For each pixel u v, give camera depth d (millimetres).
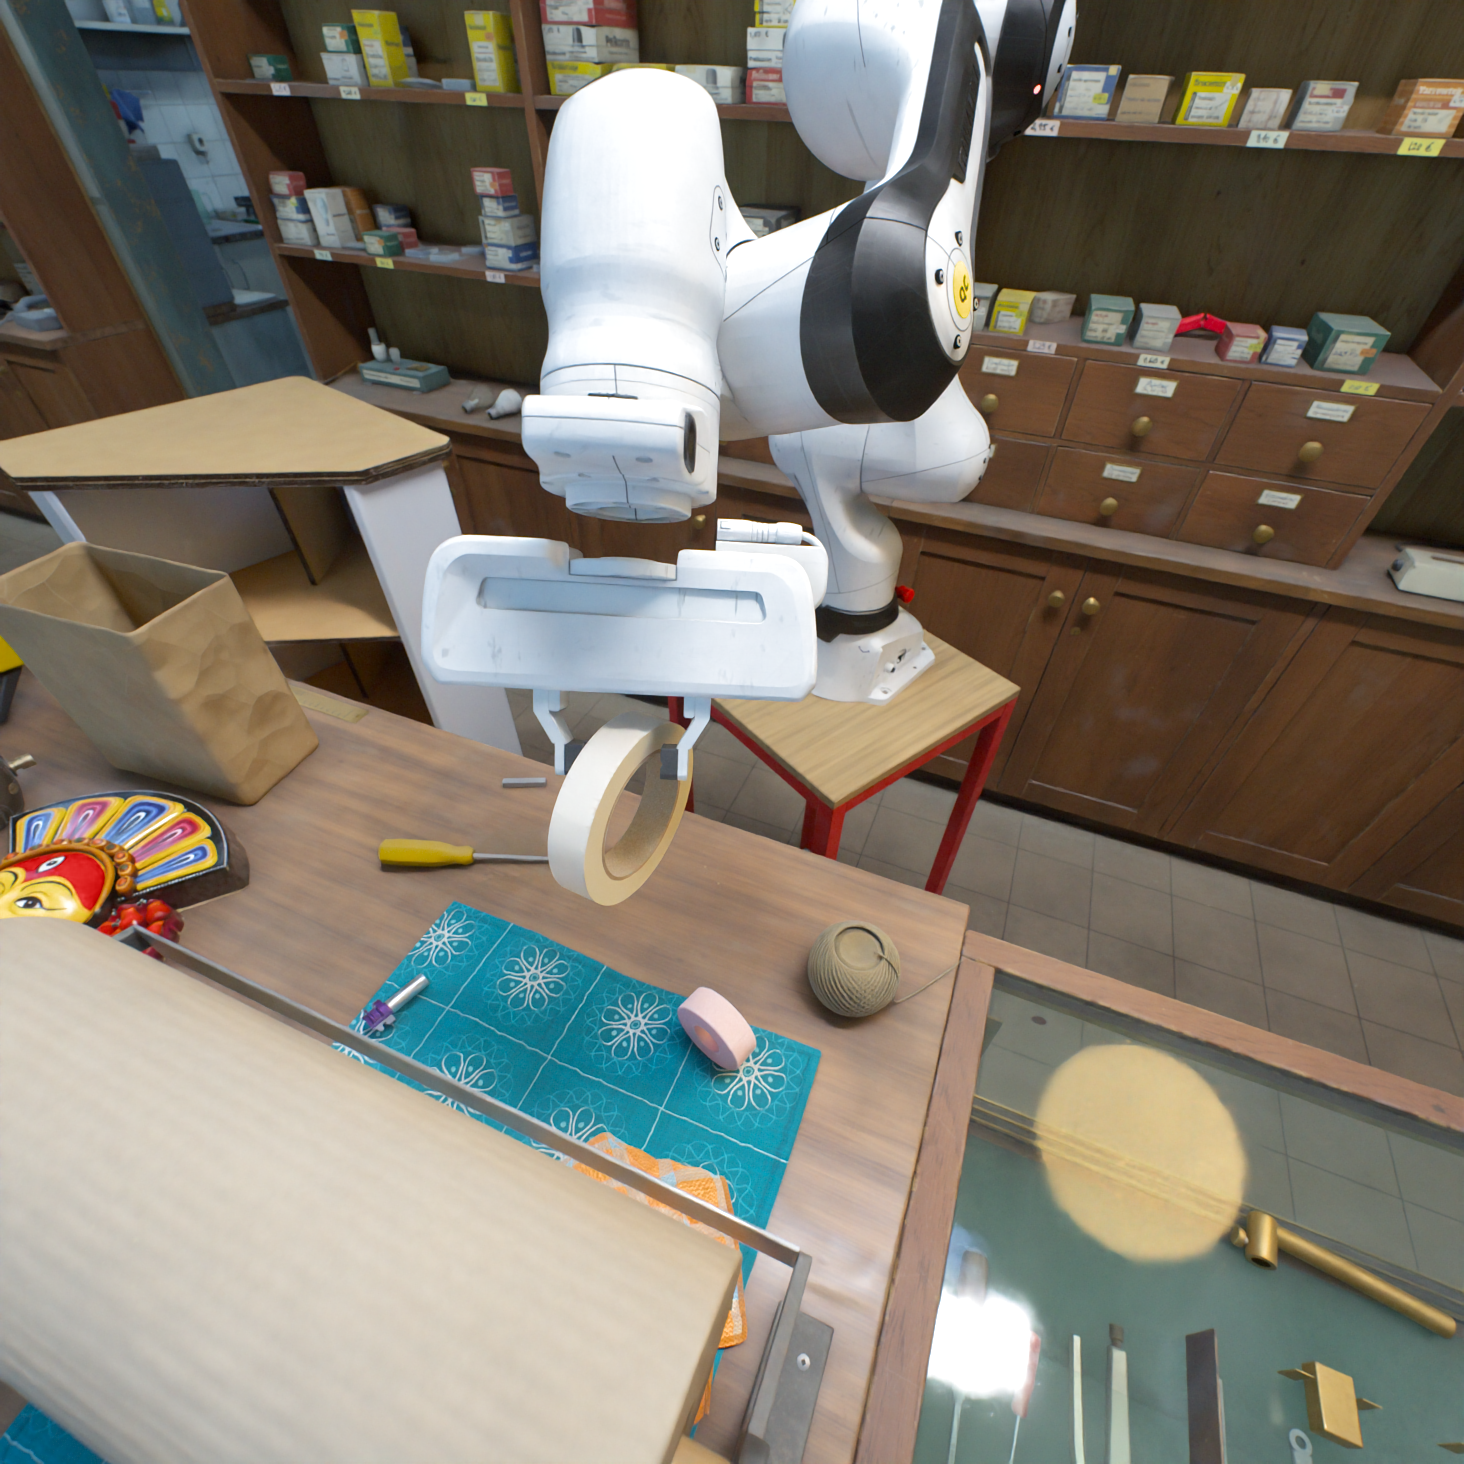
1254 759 1645
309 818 793
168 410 1398
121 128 2248
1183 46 1202
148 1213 249
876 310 312
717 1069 602
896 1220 528
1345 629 1395
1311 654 1449
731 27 1407
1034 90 528
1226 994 1662
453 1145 287
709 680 356
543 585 348
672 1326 236
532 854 764
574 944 688
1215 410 1301
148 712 721
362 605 1536
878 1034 631
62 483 1180
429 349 2150
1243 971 1707
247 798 793
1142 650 1587
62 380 2406
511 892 729
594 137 293
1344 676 1460
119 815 741
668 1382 222
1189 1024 645
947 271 315
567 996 647
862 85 402
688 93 301
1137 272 1413
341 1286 235
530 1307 234
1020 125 556
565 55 1368
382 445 1298
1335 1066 621
